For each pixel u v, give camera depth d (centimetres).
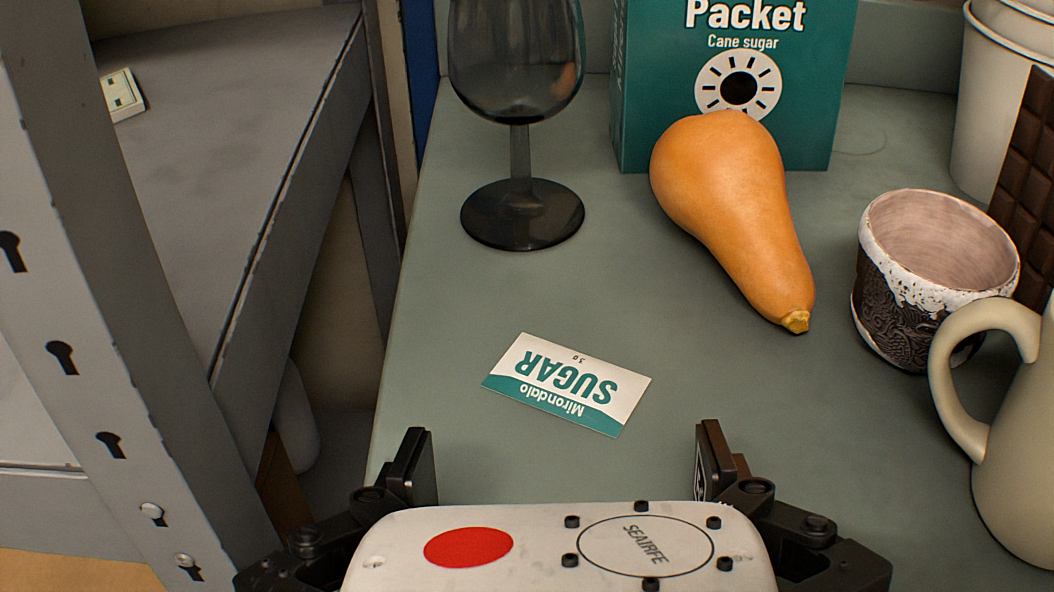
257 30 49.4
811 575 21.0
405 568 18.0
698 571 17.3
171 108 42.3
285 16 50.8
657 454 32.6
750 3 38.8
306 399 73.8
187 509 25.3
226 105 41.9
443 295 39.3
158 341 22.6
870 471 31.6
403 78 57.7
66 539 27.8
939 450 32.2
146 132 40.5
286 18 50.5
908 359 33.0
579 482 31.7
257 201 35.0
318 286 72.1
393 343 37.2
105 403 21.5
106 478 24.2
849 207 44.2
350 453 78.3
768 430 33.3
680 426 33.5
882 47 52.7
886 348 33.5
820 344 36.6
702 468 25.3
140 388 21.3
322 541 21.9
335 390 81.9
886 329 32.9
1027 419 25.7
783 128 44.4
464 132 49.9
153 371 22.2
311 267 40.2
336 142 44.6
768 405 34.2
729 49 40.7
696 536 18.9
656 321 37.8
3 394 27.1
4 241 17.1
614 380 34.8
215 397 27.7
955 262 35.3
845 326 37.5
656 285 39.6
